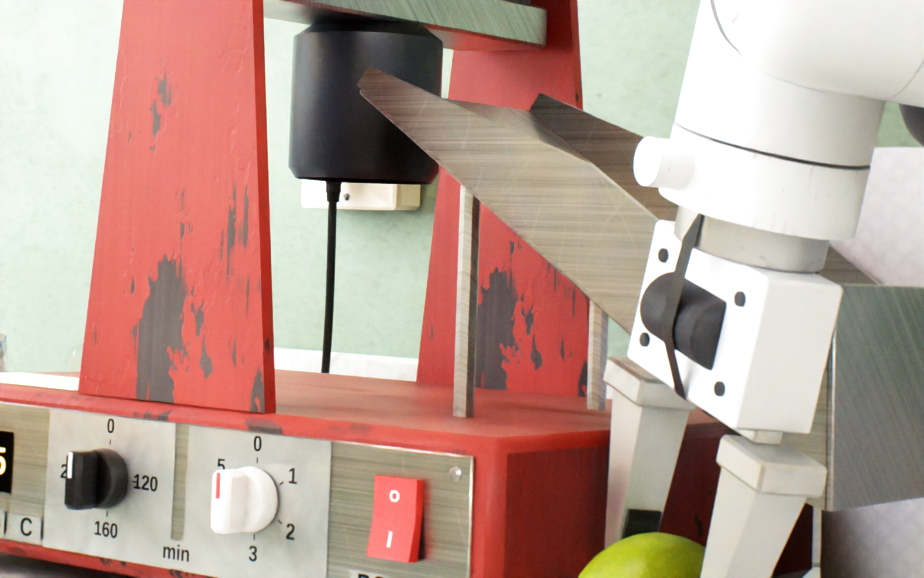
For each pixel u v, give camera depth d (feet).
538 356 3.962
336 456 3.058
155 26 3.397
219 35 3.307
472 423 3.149
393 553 2.942
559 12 4.004
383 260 4.839
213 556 3.186
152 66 3.393
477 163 3.236
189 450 3.237
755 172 2.579
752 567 2.611
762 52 2.350
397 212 4.827
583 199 3.110
